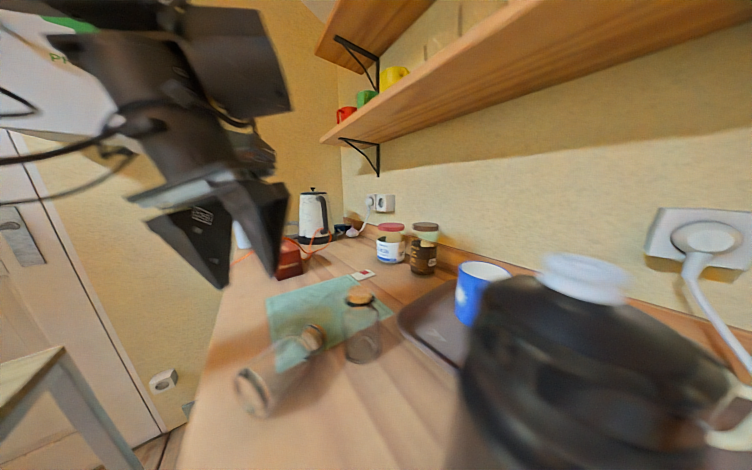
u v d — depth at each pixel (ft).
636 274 0.819
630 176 0.792
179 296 2.276
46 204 1.567
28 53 1.182
